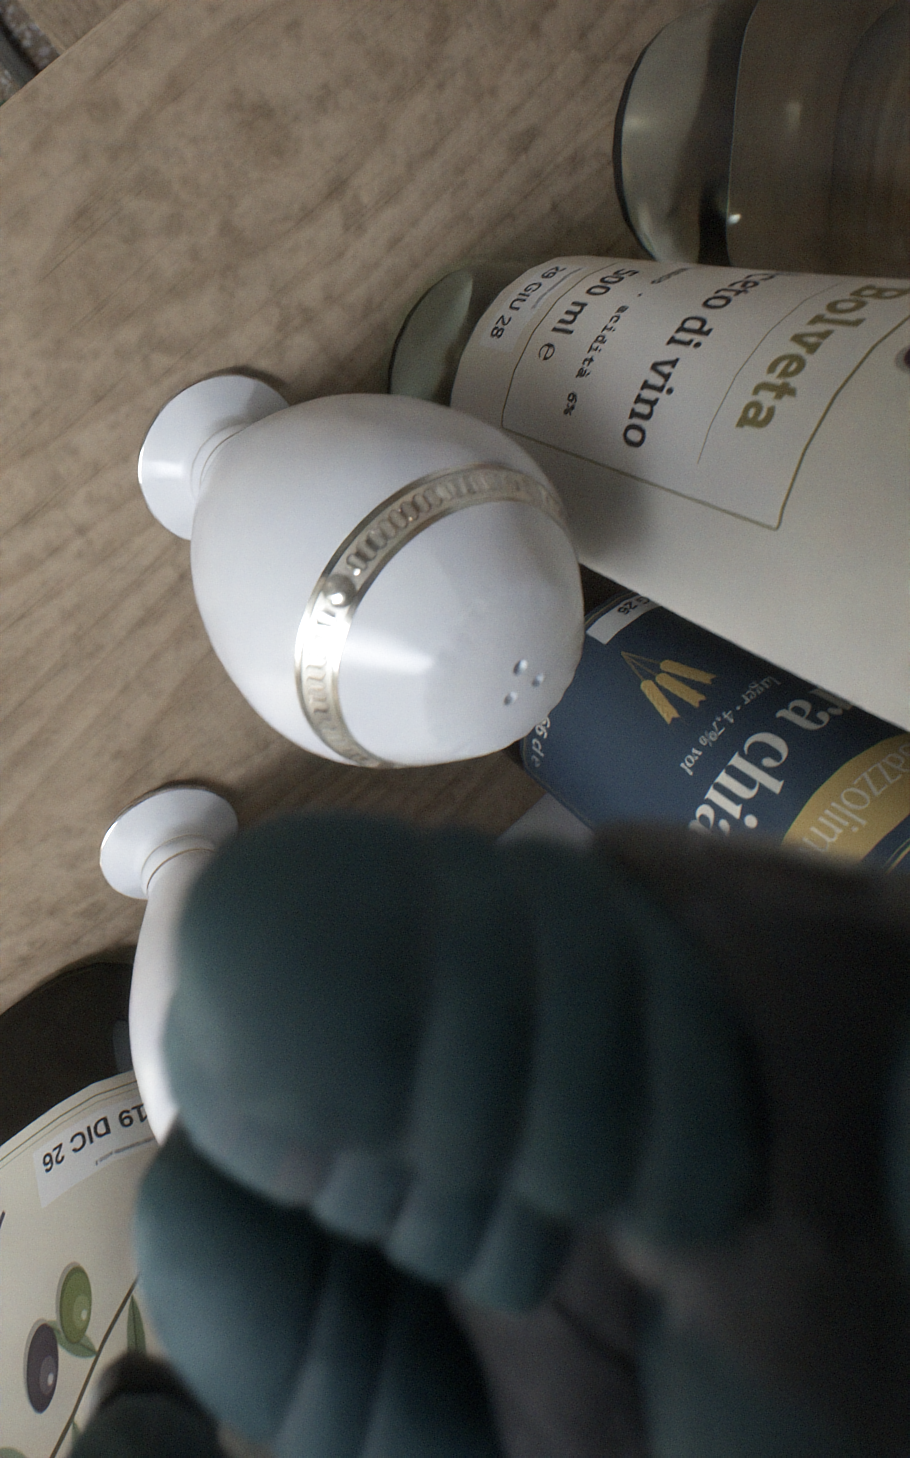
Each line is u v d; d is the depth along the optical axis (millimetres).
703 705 168
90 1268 161
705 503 113
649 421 123
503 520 105
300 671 112
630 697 183
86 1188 175
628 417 127
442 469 109
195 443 189
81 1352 151
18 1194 184
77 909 233
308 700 113
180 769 227
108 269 182
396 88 186
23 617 201
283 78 179
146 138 176
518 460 114
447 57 187
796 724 153
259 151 183
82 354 186
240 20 173
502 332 161
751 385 109
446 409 122
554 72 195
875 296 105
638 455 125
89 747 217
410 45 184
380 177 192
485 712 102
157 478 193
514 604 99
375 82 184
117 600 206
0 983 235
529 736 209
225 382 192
